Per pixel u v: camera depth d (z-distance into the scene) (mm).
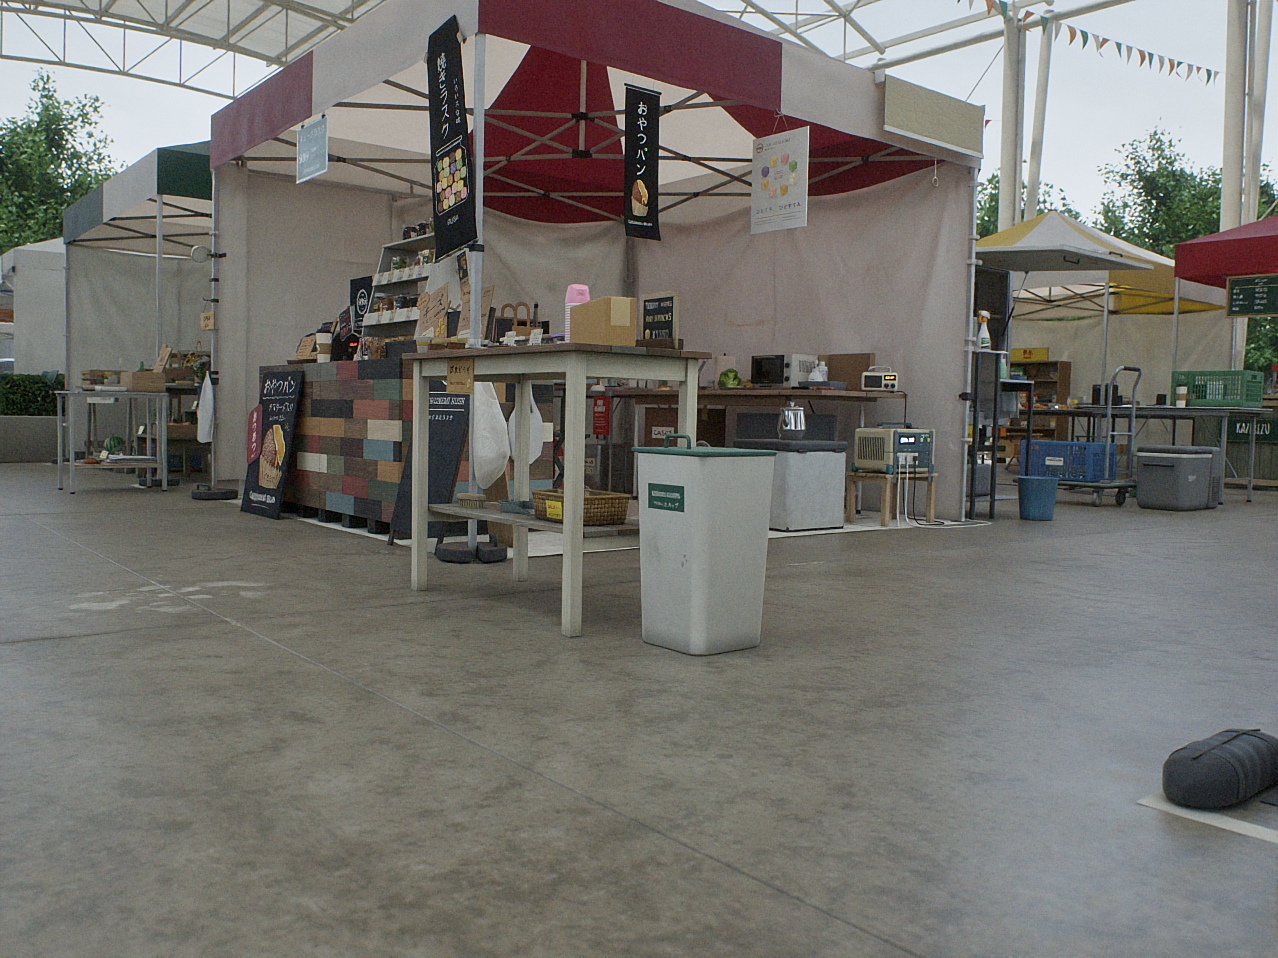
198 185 7285
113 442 8950
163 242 10032
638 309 8128
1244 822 1493
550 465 5010
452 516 3368
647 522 2593
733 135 6911
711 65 4578
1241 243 9526
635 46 4320
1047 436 14223
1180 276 9964
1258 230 9673
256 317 6539
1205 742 1618
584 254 8012
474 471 3953
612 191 8082
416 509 3284
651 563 2590
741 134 6872
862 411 6270
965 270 5927
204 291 10302
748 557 2552
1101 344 13761
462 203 3959
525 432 3506
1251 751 1603
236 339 6422
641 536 2615
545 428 4979
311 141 5107
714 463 2455
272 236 6568
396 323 5545
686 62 4497
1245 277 9527
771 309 7074
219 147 6112
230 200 6331
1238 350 13021
